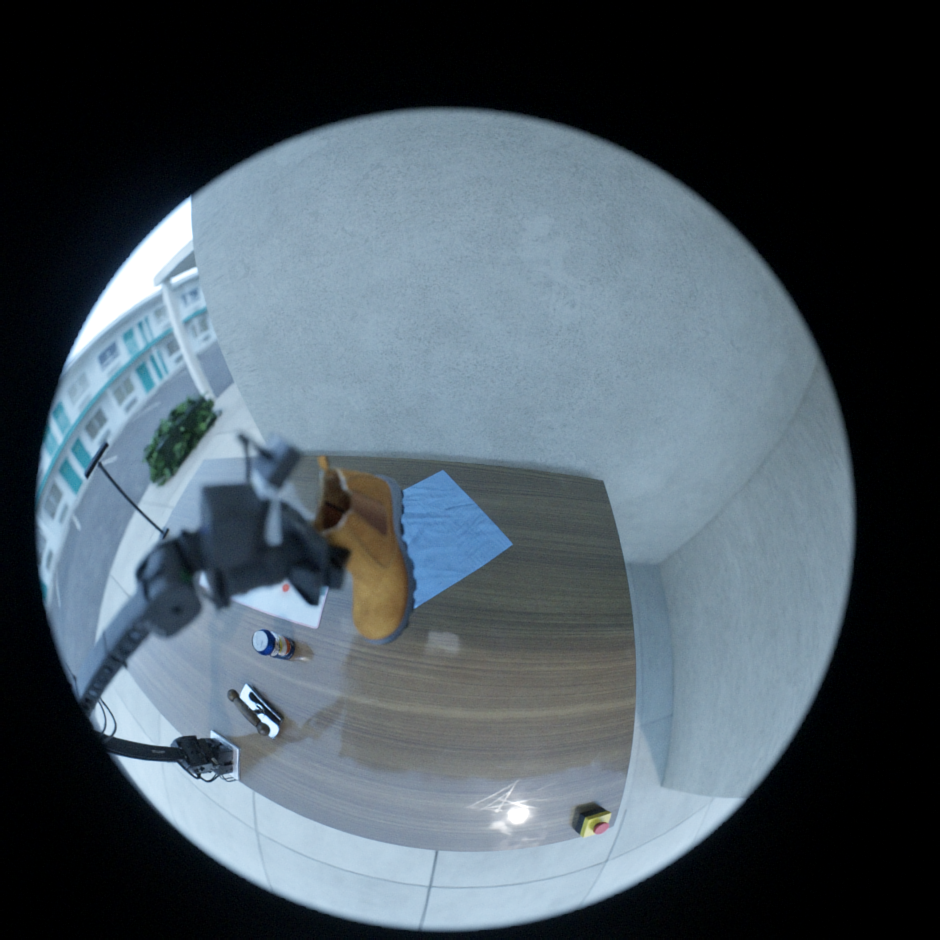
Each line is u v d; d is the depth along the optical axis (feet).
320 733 1.412
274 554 0.717
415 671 1.756
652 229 0.563
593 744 1.323
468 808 1.095
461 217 0.973
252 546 0.634
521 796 1.132
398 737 1.456
